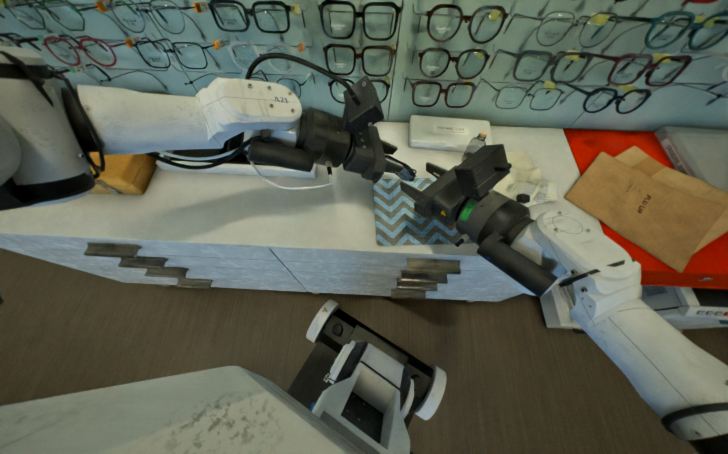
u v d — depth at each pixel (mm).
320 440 52
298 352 1190
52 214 630
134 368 1160
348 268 734
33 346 1198
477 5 507
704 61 578
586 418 1085
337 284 926
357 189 664
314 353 1036
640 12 504
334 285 943
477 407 1101
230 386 57
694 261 583
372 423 473
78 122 256
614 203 635
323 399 404
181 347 1198
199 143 333
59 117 238
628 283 271
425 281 705
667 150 713
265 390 57
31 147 223
